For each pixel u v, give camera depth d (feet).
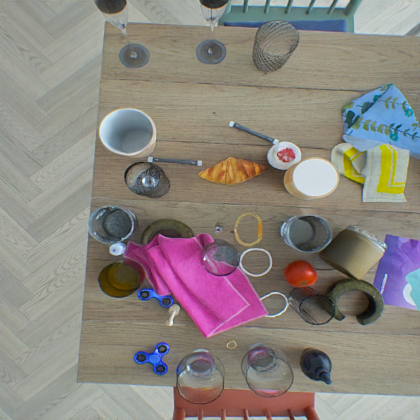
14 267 4.876
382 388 2.439
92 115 4.969
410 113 2.460
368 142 2.431
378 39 2.534
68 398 4.816
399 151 2.358
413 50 2.533
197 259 2.355
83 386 4.824
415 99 2.520
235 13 3.520
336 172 2.115
